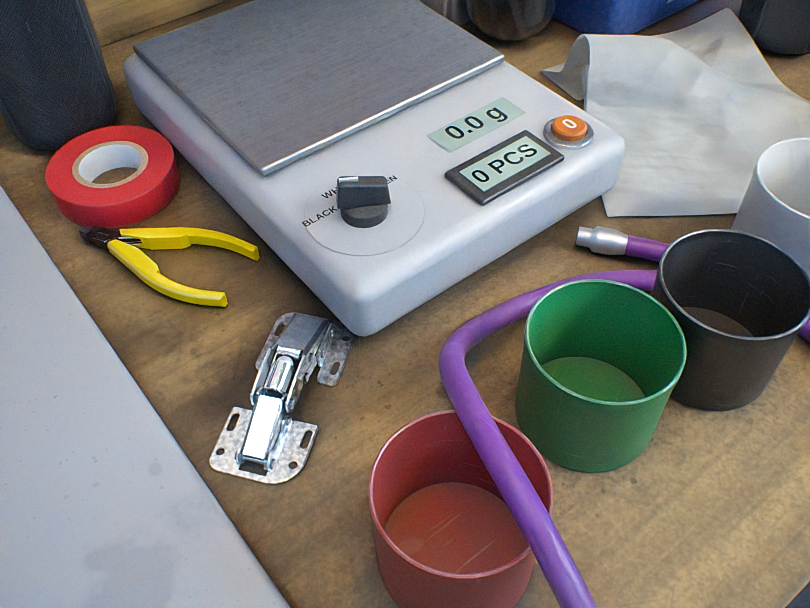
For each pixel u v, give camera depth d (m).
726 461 0.376
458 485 0.365
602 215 0.488
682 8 0.642
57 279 0.437
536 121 0.468
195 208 0.494
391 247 0.400
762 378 0.378
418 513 0.356
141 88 0.506
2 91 0.489
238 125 0.454
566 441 0.357
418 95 0.473
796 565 0.343
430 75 0.486
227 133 0.450
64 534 0.341
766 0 0.575
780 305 0.395
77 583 0.327
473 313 0.437
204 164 0.473
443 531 0.351
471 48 0.506
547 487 0.304
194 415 0.394
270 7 0.541
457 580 0.281
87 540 0.339
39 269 0.442
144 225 0.484
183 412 0.396
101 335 0.413
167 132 0.505
